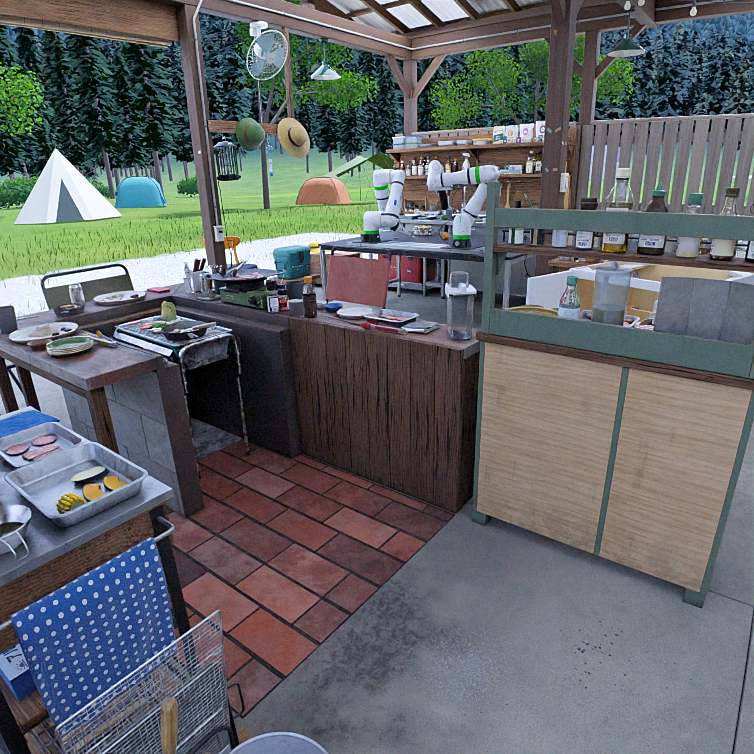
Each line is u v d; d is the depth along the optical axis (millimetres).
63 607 896
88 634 936
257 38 4268
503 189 5780
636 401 1603
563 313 1702
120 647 995
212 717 1043
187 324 2486
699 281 1476
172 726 826
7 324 2306
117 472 1166
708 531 1586
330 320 2373
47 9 3210
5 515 980
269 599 1773
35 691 1030
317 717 1373
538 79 24798
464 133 5894
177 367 2035
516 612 1695
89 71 48472
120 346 2089
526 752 1268
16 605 911
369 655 1556
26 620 853
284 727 1347
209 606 1747
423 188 6371
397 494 2347
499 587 1802
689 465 1563
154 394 2037
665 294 1514
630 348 1563
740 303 1417
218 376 2847
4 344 2187
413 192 6471
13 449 1272
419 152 6253
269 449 2766
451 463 2128
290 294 2620
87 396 1823
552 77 3225
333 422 2485
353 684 1465
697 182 4700
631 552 1764
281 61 4586
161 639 1086
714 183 4622
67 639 903
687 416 1525
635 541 1744
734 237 1317
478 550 1986
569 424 1762
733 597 1710
